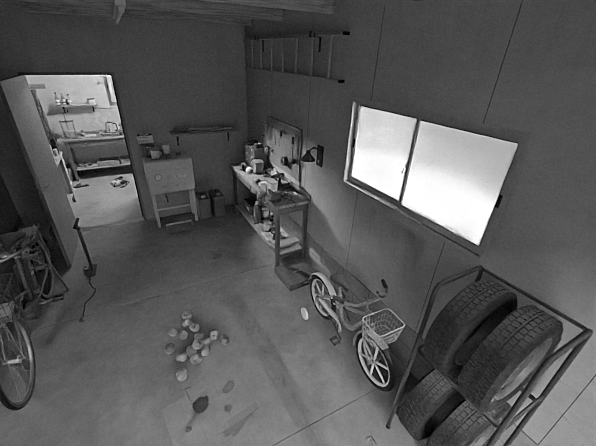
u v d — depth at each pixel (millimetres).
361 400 2324
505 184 1607
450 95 1767
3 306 2030
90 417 2152
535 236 1523
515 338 1281
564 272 1443
